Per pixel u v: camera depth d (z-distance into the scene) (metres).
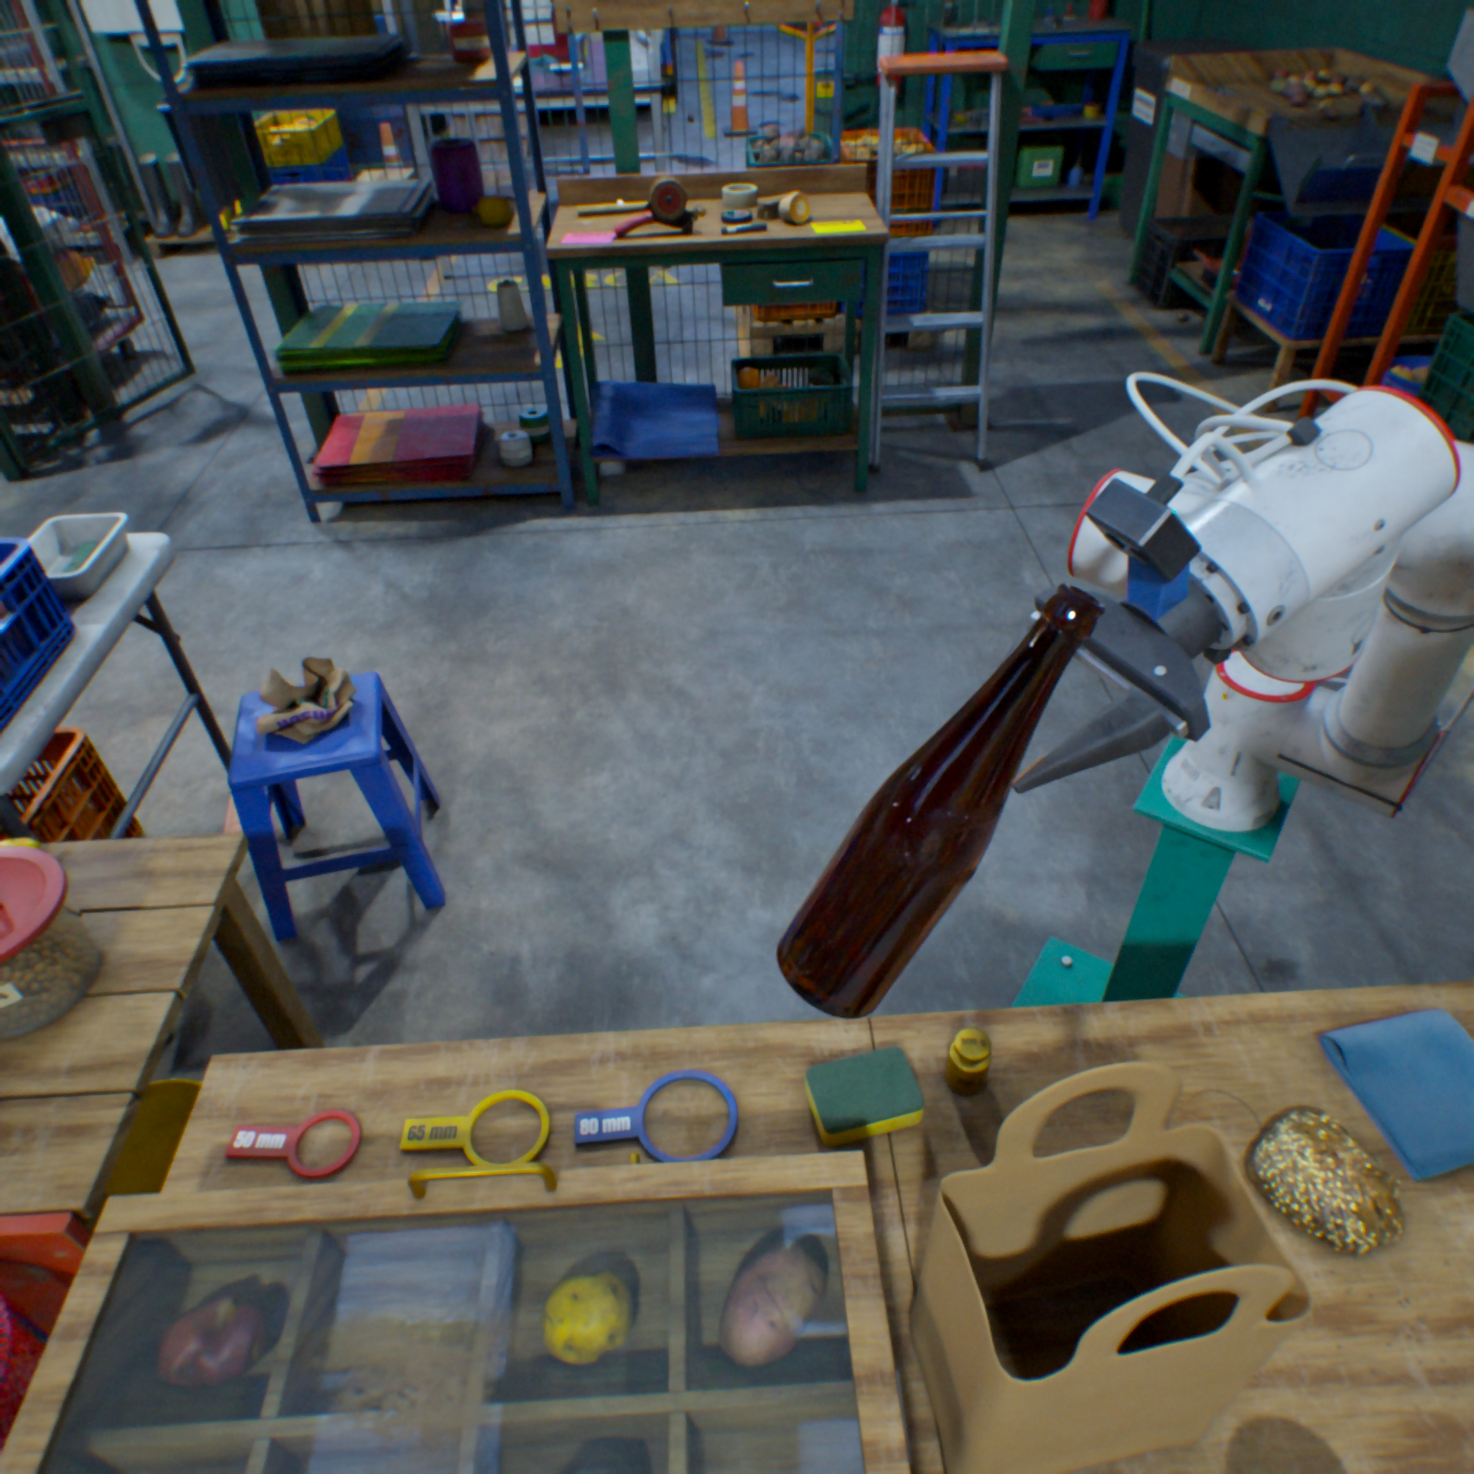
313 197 3.083
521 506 3.543
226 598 3.154
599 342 4.707
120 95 5.750
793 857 2.277
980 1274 0.769
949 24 5.600
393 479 3.434
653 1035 1.007
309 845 2.349
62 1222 0.967
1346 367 4.234
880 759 2.511
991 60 3.063
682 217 3.034
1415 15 4.069
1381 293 3.665
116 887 1.282
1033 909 2.146
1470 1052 0.956
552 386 3.229
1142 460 3.663
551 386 3.229
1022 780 0.549
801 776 2.474
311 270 5.673
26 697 1.584
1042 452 3.734
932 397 3.504
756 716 2.650
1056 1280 0.815
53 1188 0.991
